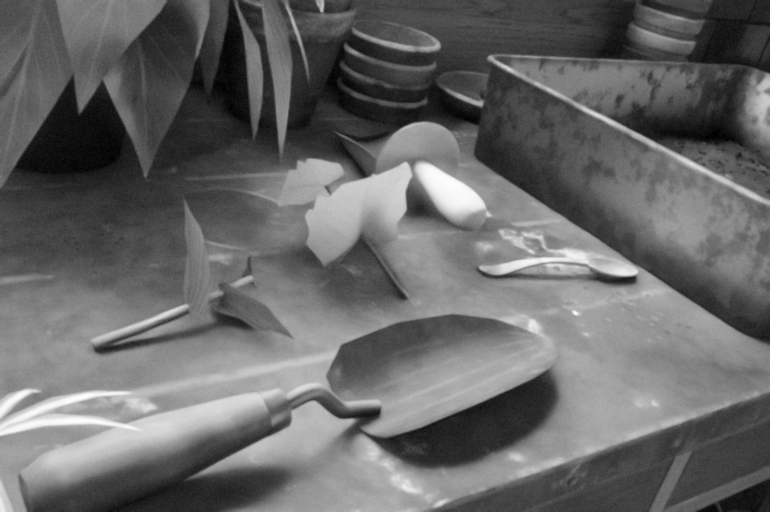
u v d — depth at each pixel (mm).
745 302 598
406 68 829
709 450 653
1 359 412
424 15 955
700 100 1012
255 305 470
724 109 1051
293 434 409
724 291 611
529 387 489
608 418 478
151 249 536
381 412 435
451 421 445
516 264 615
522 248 659
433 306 548
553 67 840
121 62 478
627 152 663
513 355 494
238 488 370
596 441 456
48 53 457
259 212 616
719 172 883
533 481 426
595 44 1136
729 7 1273
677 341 577
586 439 456
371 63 828
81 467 322
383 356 460
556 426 461
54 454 325
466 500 398
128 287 492
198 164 669
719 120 1056
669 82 961
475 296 573
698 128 1037
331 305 523
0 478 347
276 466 387
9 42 449
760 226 579
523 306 575
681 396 515
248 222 598
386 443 418
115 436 336
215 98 816
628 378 521
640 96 942
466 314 548
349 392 440
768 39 1375
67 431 379
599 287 626
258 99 638
